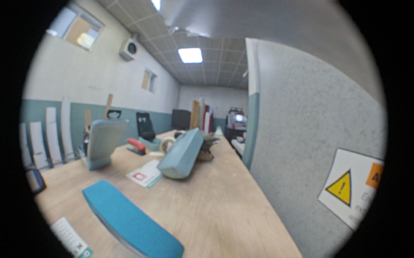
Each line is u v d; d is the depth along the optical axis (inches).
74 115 22.28
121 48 40.93
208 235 3.58
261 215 4.76
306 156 4.62
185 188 8.42
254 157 14.22
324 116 3.27
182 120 96.00
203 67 116.62
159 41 62.75
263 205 5.79
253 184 9.22
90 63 24.32
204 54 86.82
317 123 3.91
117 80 50.26
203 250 2.51
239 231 3.72
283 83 7.82
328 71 2.32
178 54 87.24
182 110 95.25
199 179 10.32
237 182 9.87
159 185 8.13
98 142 5.56
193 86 195.10
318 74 3.25
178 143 12.21
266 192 8.64
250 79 16.60
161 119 134.16
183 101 199.32
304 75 4.69
